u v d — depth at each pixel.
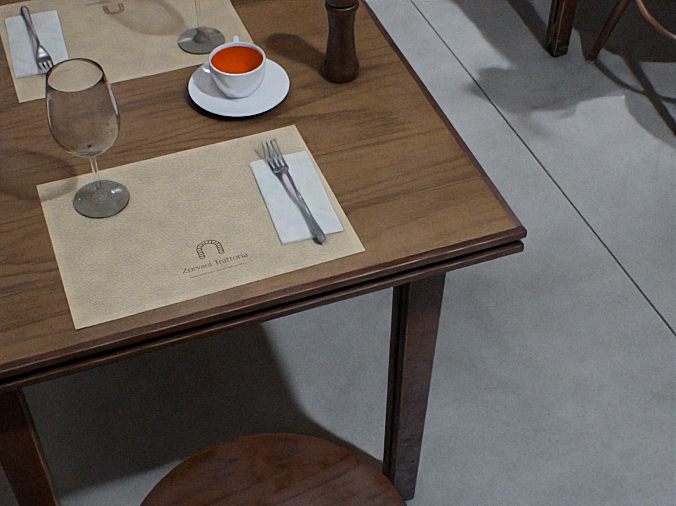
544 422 2.022
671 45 2.922
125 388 2.071
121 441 1.983
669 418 2.032
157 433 1.997
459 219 1.347
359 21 1.666
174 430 2.002
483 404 2.051
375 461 1.957
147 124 1.478
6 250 1.301
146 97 1.521
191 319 1.224
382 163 1.423
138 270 1.278
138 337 1.209
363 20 1.668
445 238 1.323
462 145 1.451
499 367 2.116
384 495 1.389
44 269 1.278
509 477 1.935
